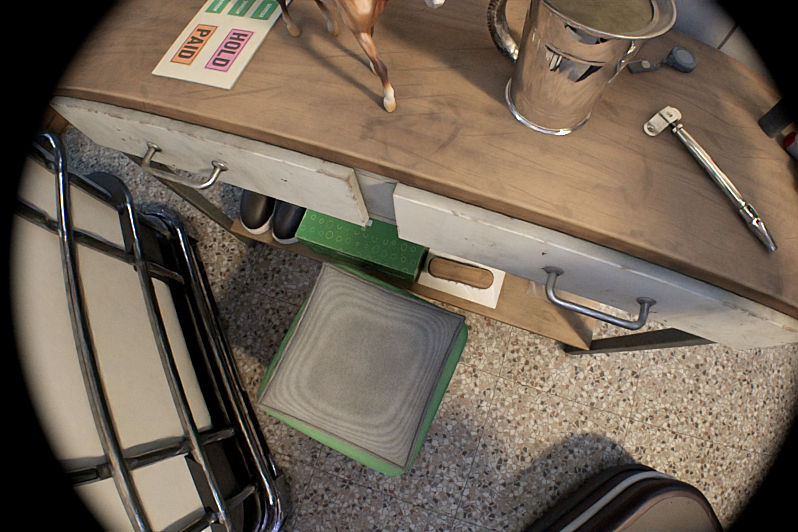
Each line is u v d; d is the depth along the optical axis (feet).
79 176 2.199
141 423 1.847
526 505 2.938
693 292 1.040
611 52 0.701
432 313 1.991
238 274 3.488
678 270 0.979
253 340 3.320
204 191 3.731
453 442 3.085
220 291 3.443
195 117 1.078
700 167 0.995
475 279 2.725
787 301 0.888
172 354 2.278
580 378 3.219
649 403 3.149
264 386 1.963
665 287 1.076
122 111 1.230
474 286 2.736
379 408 1.837
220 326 3.292
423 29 1.128
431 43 1.111
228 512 2.017
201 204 2.596
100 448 1.478
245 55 1.095
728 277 0.909
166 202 3.703
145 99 1.071
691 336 1.663
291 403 1.859
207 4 1.174
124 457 1.602
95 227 2.161
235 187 3.739
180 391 2.182
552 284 1.239
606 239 0.968
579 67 0.760
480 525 2.899
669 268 1.068
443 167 0.990
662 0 0.685
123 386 1.844
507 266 1.398
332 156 1.049
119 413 1.720
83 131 1.522
